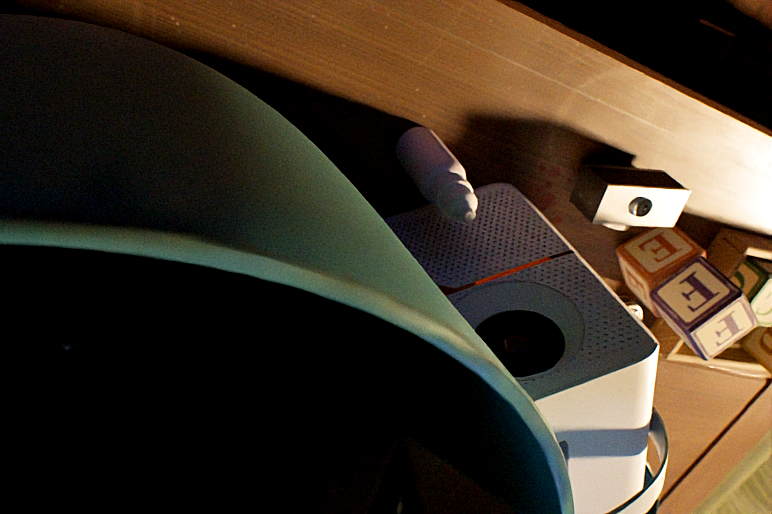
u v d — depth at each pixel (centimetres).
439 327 13.1
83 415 38.7
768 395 67.0
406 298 12.9
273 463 36.0
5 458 36.1
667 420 64.0
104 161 11.9
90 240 9.9
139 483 37.3
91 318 37.5
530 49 37.7
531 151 41.6
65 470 37.0
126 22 30.8
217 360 39.7
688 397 62.9
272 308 38.3
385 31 34.6
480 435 23.3
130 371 40.1
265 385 38.0
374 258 14.0
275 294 38.1
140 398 39.6
